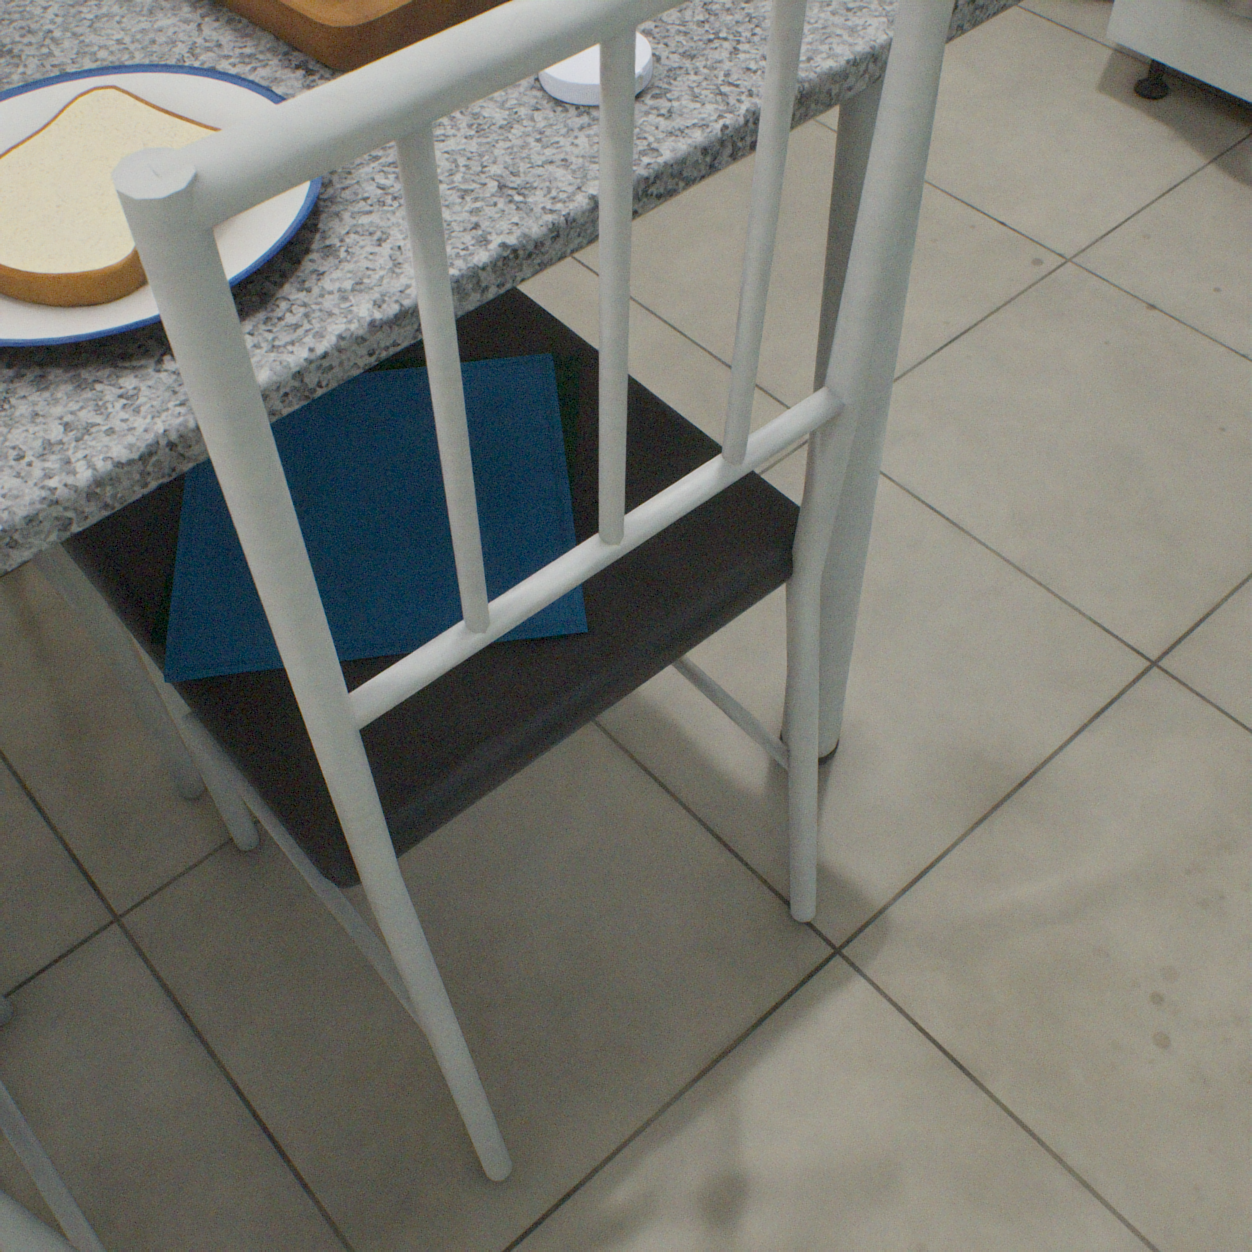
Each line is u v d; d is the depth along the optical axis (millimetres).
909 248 831
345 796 634
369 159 586
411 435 897
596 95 600
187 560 836
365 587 818
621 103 452
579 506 855
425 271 445
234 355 405
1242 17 1707
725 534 837
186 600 817
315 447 893
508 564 825
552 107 605
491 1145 999
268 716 765
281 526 471
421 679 611
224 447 432
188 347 396
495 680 775
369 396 921
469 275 540
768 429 693
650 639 792
